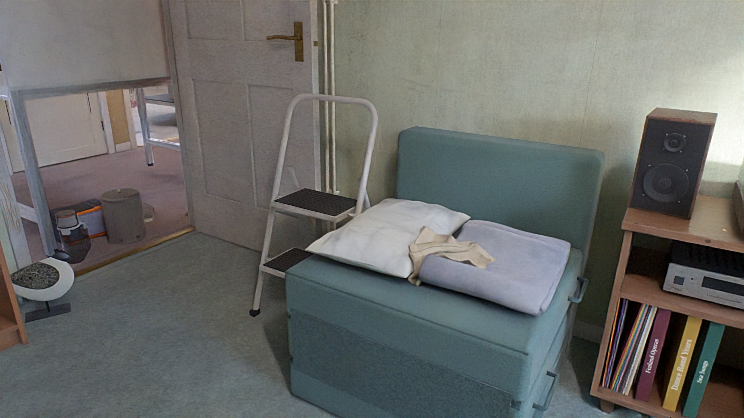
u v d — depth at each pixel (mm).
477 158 1611
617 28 1460
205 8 2150
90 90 2311
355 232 1366
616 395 1389
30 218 2287
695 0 1342
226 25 2115
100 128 4091
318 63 2066
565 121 1616
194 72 2287
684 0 1355
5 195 1817
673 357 1347
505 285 1152
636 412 1447
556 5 1528
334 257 1331
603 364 1378
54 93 2177
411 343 1172
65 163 3895
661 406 1349
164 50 2577
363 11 1885
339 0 1926
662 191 1246
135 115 5972
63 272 1861
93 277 2159
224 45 2137
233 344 1726
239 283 2134
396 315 1172
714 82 1374
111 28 2318
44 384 1513
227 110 2265
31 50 2049
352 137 2086
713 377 1466
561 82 1587
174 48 2311
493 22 1644
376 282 1284
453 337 1102
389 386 1250
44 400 1449
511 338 1061
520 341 1051
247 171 2294
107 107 4090
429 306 1178
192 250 2436
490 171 1601
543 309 1143
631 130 1521
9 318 1687
